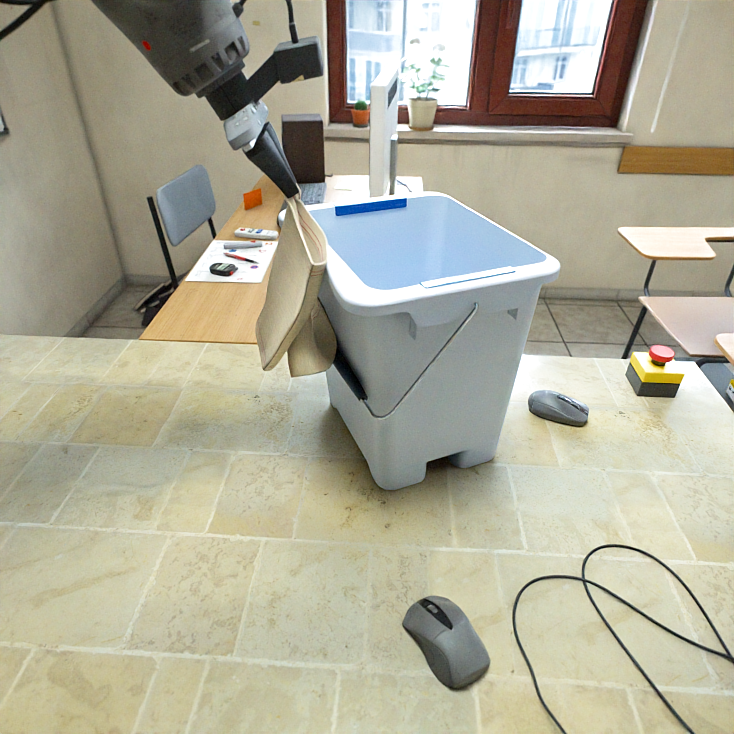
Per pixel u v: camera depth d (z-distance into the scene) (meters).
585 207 2.764
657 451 0.869
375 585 0.669
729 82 2.418
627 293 3.013
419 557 0.702
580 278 2.985
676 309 2.011
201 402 0.964
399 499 0.783
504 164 2.667
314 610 0.641
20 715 0.546
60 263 2.513
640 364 0.979
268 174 0.631
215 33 0.528
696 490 0.801
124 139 2.695
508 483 0.810
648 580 0.677
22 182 2.236
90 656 0.595
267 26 2.391
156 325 1.306
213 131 2.652
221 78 0.561
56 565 0.689
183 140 2.683
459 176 2.711
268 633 0.618
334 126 2.621
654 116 2.511
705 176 2.649
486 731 0.537
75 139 2.596
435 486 0.804
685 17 2.292
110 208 2.901
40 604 0.645
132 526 0.740
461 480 0.814
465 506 0.773
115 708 0.552
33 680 0.574
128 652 0.599
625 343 2.670
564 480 0.815
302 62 0.554
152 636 0.614
